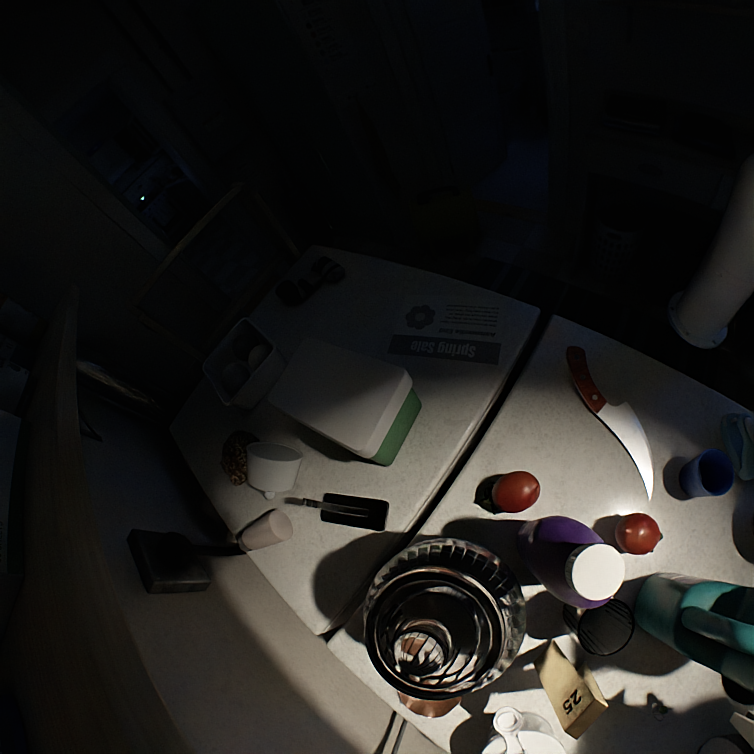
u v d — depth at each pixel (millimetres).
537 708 260
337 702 361
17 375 213
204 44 1126
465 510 423
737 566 224
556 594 209
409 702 316
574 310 1474
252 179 1953
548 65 875
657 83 641
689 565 261
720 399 319
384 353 593
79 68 751
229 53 1105
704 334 347
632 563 299
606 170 887
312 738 268
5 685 74
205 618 377
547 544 219
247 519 549
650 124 652
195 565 444
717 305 294
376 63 1243
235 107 1542
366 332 632
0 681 77
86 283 644
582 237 1351
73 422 168
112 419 692
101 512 400
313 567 465
